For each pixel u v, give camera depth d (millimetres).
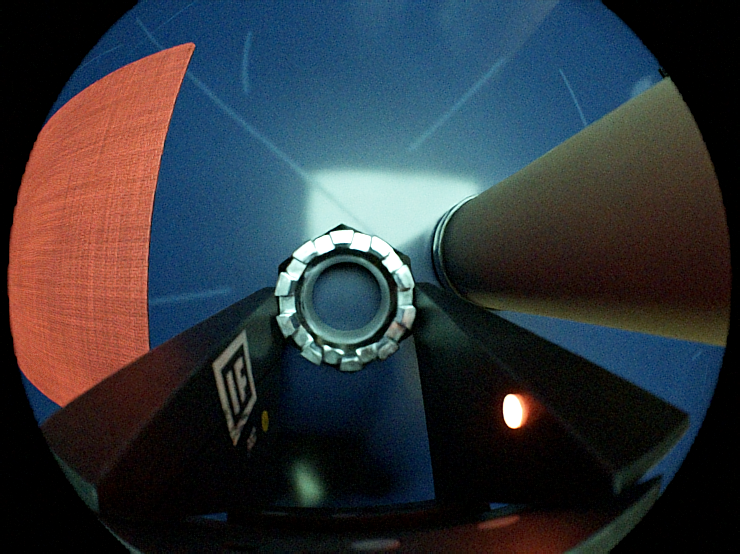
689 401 147
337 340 103
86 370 112
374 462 125
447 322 68
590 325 133
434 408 79
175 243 119
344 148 124
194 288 119
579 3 140
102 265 114
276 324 96
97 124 112
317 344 100
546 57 133
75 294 112
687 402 146
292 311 99
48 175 108
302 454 123
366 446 125
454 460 60
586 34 138
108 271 114
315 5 123
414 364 126
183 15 116
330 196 124
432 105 127
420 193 126
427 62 127
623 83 139
